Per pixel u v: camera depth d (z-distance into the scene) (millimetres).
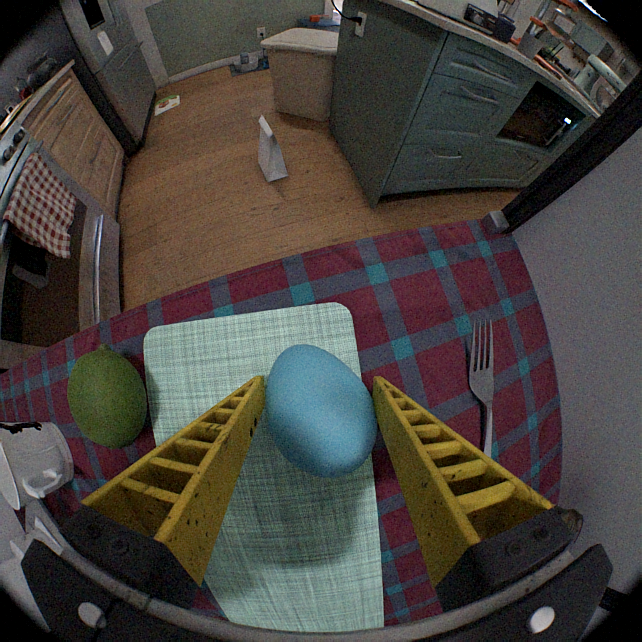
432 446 69
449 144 723
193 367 168
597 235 104
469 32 226
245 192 1099
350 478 159
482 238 201
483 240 200
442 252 195
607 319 111
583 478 124
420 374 176
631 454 67
